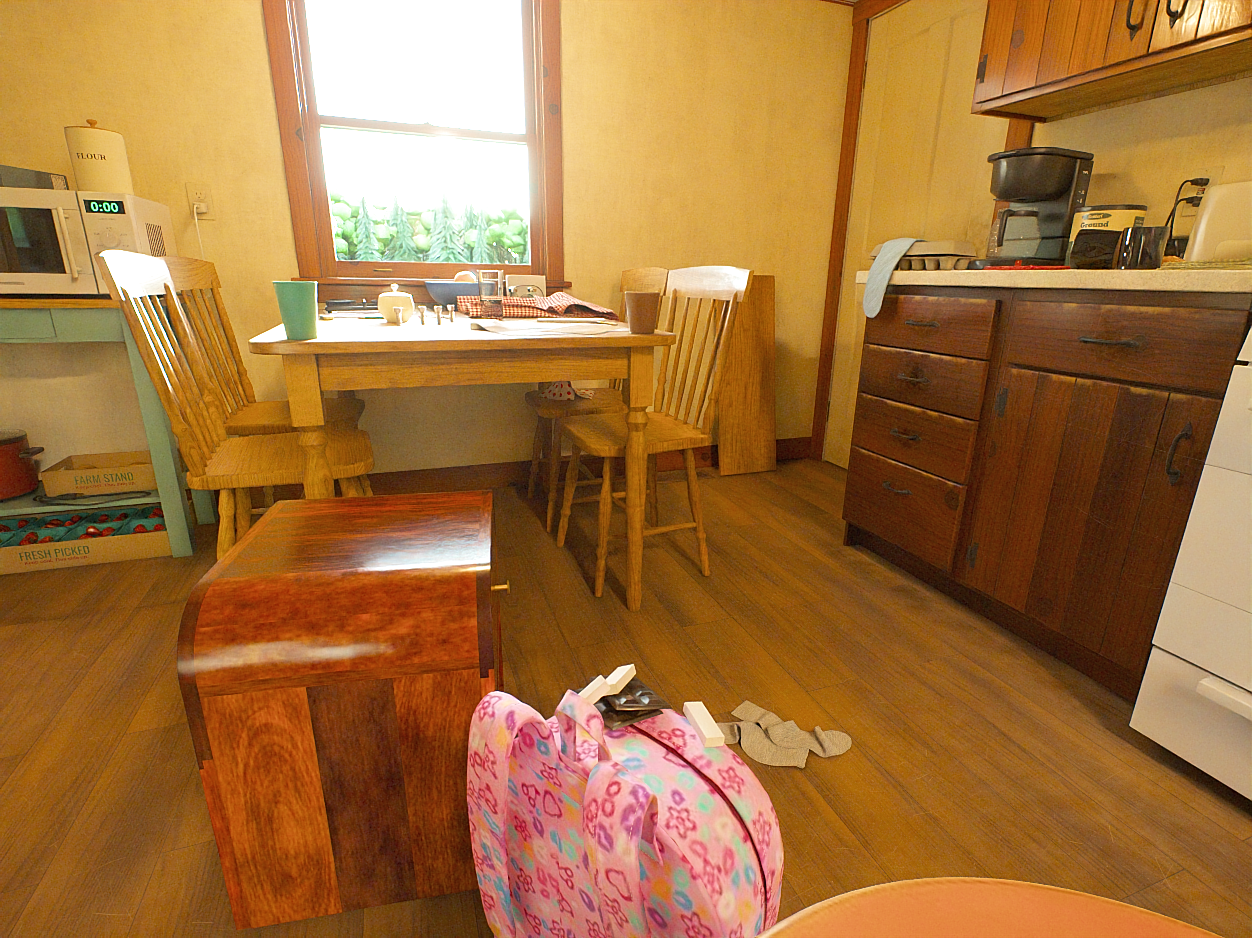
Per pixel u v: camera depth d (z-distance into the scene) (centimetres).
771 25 259.0
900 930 24.4
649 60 246.2
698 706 70.4
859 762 120.7
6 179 166.9
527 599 179.1
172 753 119.9
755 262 286.6
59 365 208.1
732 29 254.0
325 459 135.0
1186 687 114.4
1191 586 111.7
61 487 194.2
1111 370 128.4
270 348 119.1
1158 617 124.5
